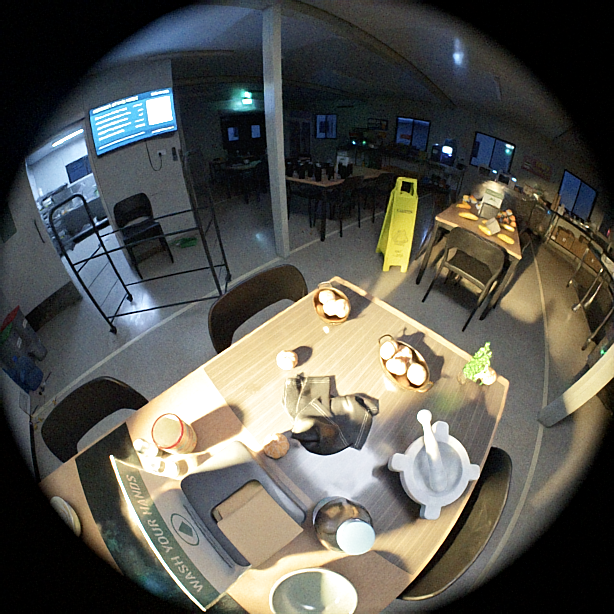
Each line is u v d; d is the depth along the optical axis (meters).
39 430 0.761
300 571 0.216
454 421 0.477
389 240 2.079
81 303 1.934
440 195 2.097
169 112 1.723
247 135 6.231
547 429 0.897
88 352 1.427
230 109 5.065
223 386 0.571
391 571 0.233
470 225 1.545
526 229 3.796
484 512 0.281
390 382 0.580
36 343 1.250
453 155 4.340
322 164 3.278
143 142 1.780
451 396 0.532
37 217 1.120
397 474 0.400
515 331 1.610
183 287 2.092
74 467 0.305
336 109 6.165
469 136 3.963
